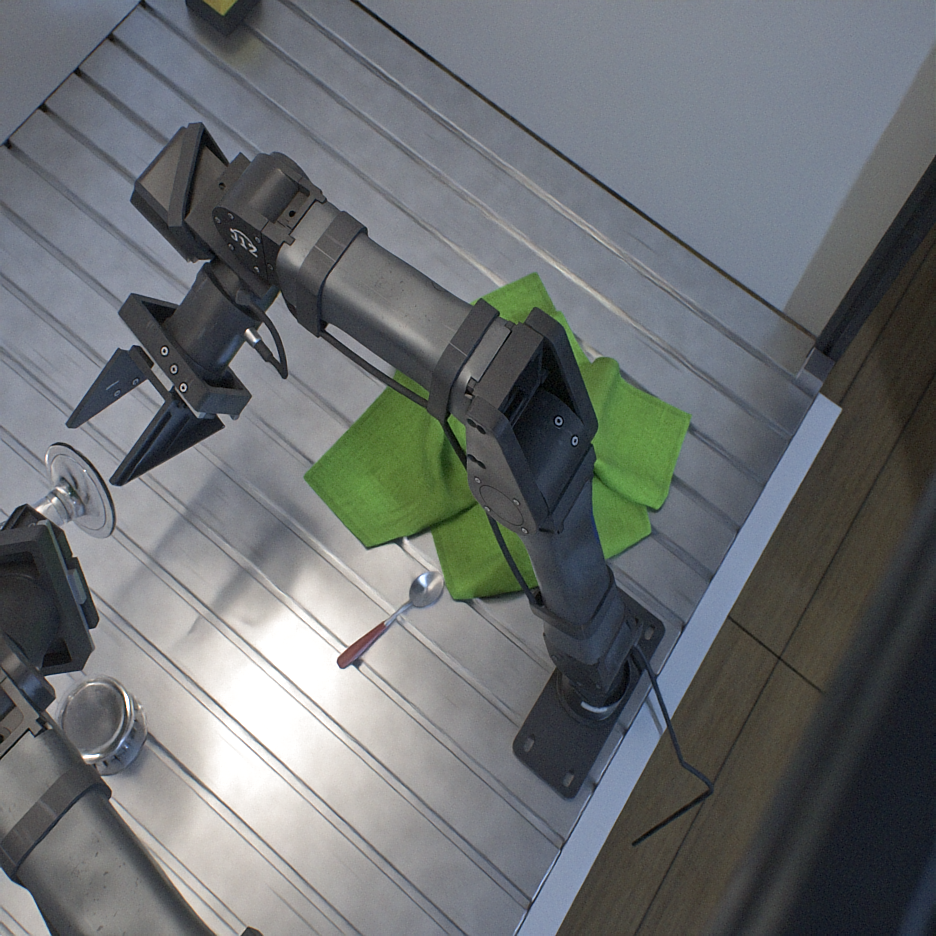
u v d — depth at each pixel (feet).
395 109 4.342
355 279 2.449
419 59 4.431
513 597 3.681
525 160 4.292
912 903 0.342
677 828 5.781
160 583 3.636
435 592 3.659
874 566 6.339
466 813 3.435
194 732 3.478
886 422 6.659
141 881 1.937
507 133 4.331
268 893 3.328
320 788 3.438
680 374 4.004
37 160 4.169
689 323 4.079
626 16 3.613
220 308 2.785
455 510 3.708
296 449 3.842
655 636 3.626
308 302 2.504
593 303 4.088
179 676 3.575
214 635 3.586
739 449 3.913
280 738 3.484
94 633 3.569
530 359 2.353
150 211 2.752
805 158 3.535
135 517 3.710
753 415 4.006
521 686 3.580
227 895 3.321
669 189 4.048
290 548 3.700
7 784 1.996
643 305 4.096
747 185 3.779
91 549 3.664
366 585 3.696
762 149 3.625
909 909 0.341
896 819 0.350
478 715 3.540
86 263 4.032
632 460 3.852
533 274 4.113
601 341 4.035
